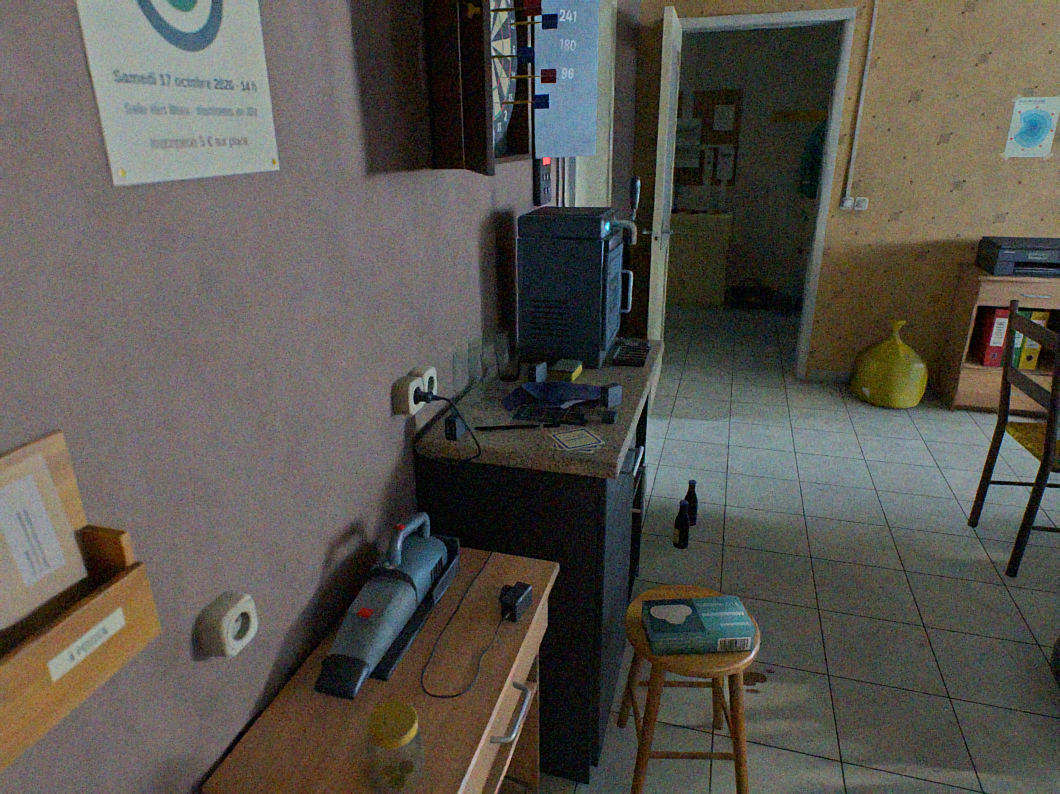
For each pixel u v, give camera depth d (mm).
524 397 1706
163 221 828
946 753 1828
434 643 1229
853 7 3761
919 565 2604
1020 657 2149
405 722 937
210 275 911
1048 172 3767
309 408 1159
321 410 1194
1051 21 3548
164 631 890
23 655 624
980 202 3905
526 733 1602
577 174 3583
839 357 4412
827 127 4037
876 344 4066
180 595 911
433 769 986
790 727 1915
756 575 2563
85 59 712
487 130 1246
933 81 3778
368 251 1299
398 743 916
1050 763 1794
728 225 5988
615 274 1989
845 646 2208
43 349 697
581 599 1568
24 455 679
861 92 3884
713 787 1746
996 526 2844
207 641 953
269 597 1100
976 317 4040
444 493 1579
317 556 1225
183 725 939
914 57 3767
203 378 916
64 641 663
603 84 3394
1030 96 3677
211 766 1002
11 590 662
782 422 3873
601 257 1866
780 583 2516
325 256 1163
